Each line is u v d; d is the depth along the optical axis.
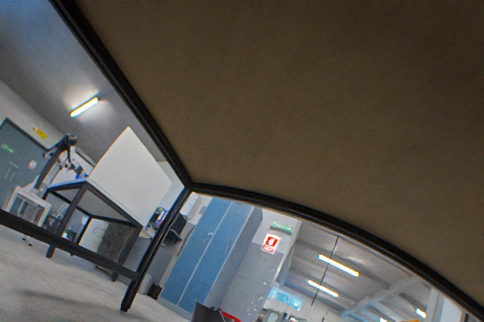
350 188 0.463
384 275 3.496
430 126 0.141
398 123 0.183
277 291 8.503
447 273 0.428
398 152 0.244
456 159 0.150
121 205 1.577
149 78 0.302
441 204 0.264
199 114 0.430
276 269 2.361
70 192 1.589
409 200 0.340
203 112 0.417
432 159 0.193
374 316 5.731
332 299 6.654
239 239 2.079
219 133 0.496
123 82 0.309
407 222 0.413
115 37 0.163
